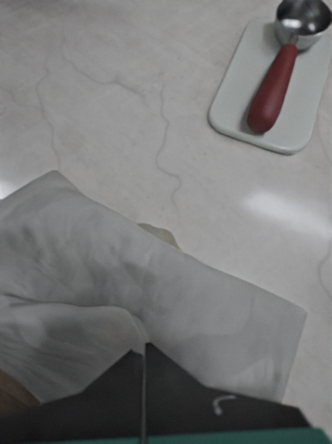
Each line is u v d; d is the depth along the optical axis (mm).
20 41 274
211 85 251
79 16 285
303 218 206
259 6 288
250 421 60
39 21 284
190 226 205
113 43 271
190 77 255
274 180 217
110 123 238
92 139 232
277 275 192
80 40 273
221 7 288
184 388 74
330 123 235
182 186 216
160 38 273
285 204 210
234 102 234
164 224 206
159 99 246
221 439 53
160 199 213
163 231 166
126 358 96
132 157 226
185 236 202
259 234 202
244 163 223
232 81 242
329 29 275
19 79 257
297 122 226
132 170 222
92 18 284
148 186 217
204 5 289
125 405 65
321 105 242
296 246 199
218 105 233
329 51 253
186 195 213
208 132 234
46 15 287
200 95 247
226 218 207
